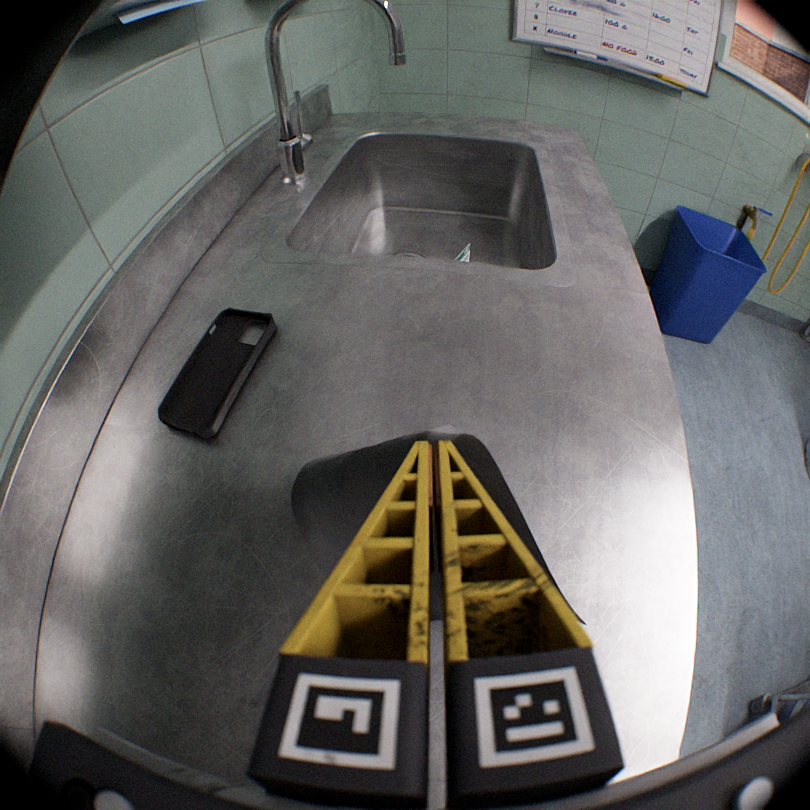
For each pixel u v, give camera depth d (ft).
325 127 2.535
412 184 2.711
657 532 0.967
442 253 2.578
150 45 0.853
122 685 0.737
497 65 3.497
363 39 3.025
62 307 0.981
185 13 0.904
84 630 0.809
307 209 1.853
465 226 2.753
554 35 2.929
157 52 0.915
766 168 3.283
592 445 1.120
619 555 0.945
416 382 1.249
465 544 0.261
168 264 1.441
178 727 0.697
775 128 2.678
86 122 0.782
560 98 3.696
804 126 2.320
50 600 0.839
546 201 1.837
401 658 0.240
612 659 0.799
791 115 2.331
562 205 1.819
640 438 1.124
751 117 2.773
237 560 0.967
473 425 1.166
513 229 2.737
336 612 0.222
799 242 3.935
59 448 0.979
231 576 0.944
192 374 1.274
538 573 0.225
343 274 1.530
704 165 3.759
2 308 0.710
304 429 1.173
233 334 1.361
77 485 1.069
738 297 4.191
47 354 0.948
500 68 3.526
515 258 2.548
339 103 2.984
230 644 0.846
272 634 0.867
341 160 2.156
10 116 0.317
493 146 2.352
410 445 0.518
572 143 2.352
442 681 0.807
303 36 1.957
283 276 1.543
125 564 0.940
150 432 1.177
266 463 1.117
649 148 3.894
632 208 4.769
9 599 0.668
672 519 0.982
